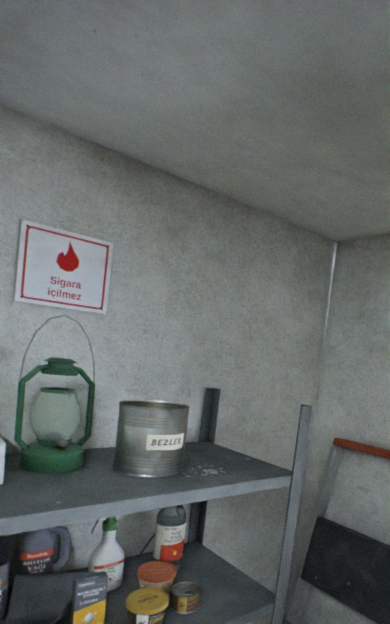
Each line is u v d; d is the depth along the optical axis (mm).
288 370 1493
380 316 1412
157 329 1136
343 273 1534
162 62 673
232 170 1042
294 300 1463
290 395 1517
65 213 943
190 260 1171
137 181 1039
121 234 1034
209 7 556
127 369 1096
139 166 1037
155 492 766
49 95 791
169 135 900
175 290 1155
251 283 1327
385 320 1397
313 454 1605
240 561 1471
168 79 714
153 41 628
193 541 1304
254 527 1492
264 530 1529
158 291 1122
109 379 1068
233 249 1262
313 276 1509
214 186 1151
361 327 1467
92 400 902
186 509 1284
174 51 646
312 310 1531
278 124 821
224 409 1328
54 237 929
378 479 1392
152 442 850
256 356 1384
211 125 846
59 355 980
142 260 1079
